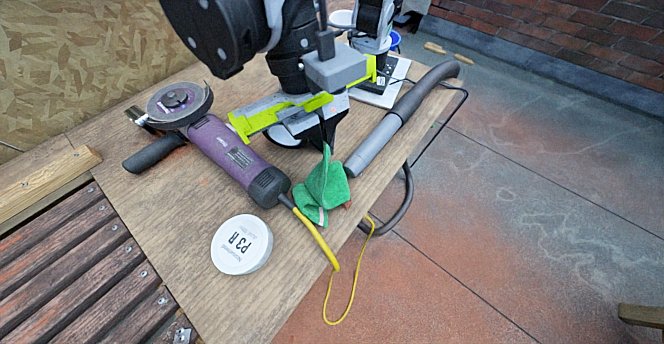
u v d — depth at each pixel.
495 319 0.904
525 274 0.992
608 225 1.113
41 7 0.329
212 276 0.295
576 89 1.591
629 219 1.128
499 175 1.268
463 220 1.125
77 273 0.304
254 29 0.125
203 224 0.332
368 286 0.966
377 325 0.892
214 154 0.338
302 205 0.300
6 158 0.391
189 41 0.138
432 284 0.971
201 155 0.400
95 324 0.266
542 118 1.509
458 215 1.139
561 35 1.456
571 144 1.388
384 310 0.919
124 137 0.423
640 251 1.046
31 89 0.368
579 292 0.954
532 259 1.026
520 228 1.104
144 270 0.298
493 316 0.909
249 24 0.121
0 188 0.364
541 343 0.862
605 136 1.425
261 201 0.300
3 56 0.328
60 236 0.322
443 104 0.473
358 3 0.364
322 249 0.313
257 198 0.300
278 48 0.175
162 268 0.300
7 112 0.362
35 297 0.281
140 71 0.473
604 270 1.002
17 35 0.327
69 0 0.346
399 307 0.925
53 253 0.310
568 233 1.091
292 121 0.232
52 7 0.337
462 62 1.856
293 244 0.317
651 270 1.002
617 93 1.466
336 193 0.331
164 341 0.258
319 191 0.285
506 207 1.163
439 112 0.460
